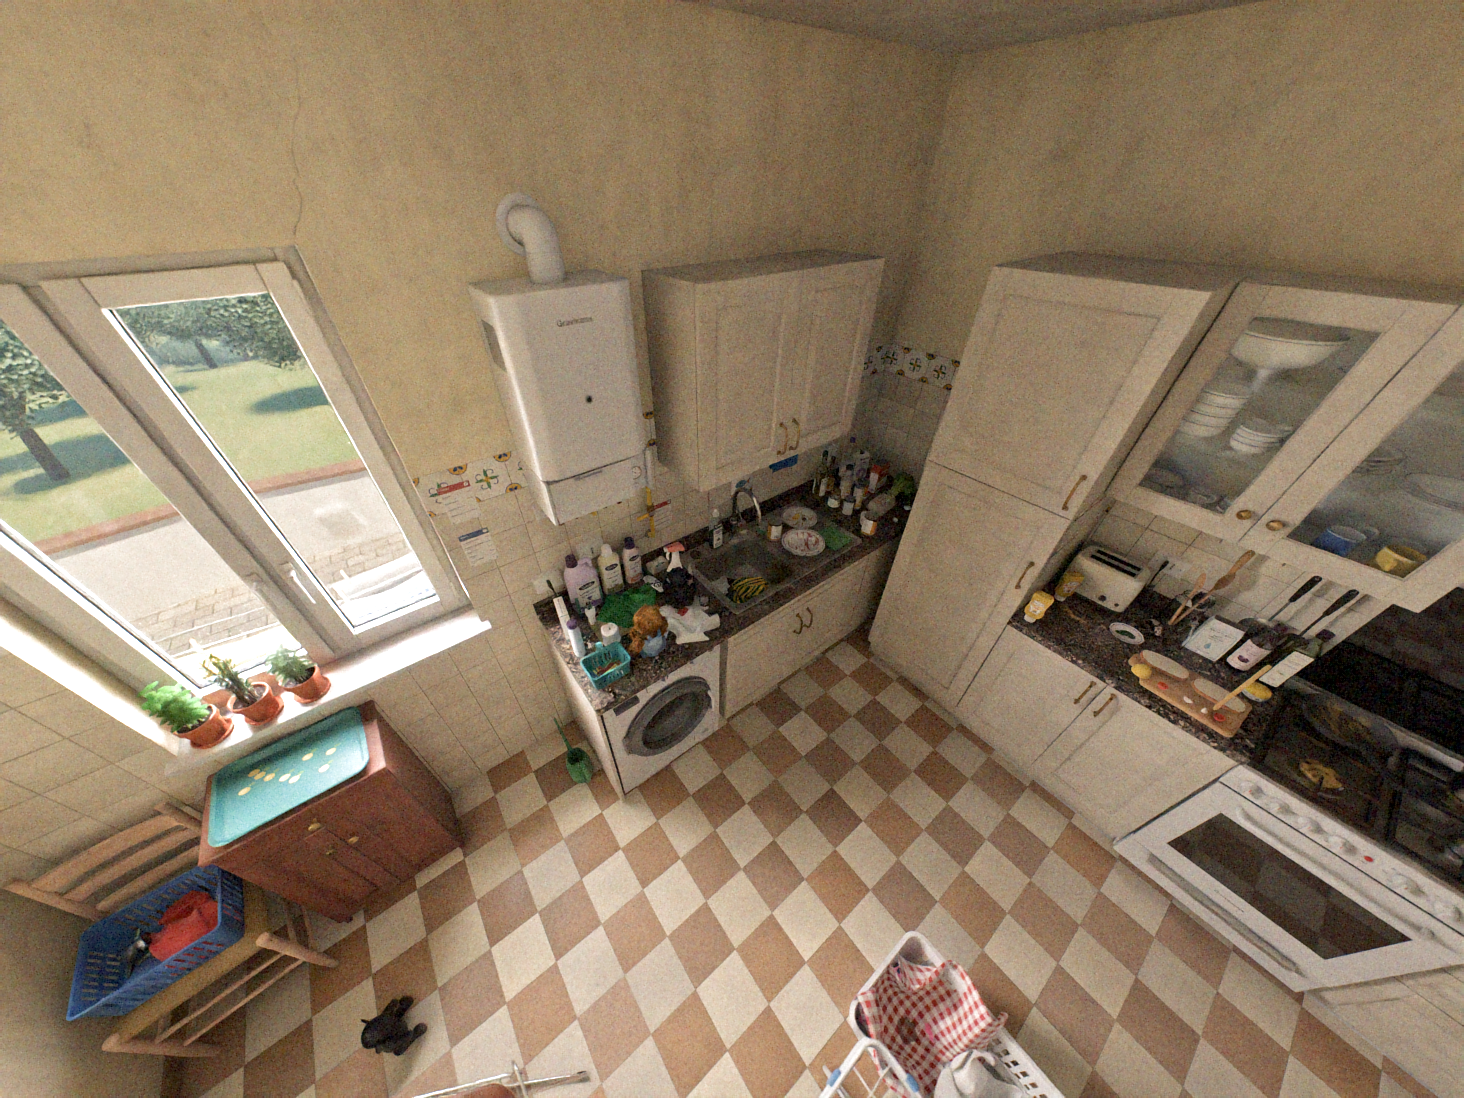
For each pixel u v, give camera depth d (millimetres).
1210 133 1455
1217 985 1748
